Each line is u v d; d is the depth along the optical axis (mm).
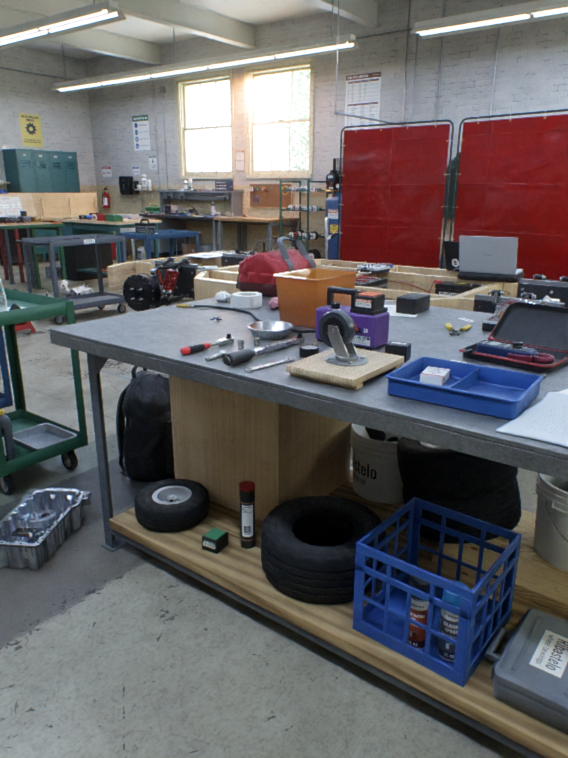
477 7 7276
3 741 1513
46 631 1885
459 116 7700
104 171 12128
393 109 8201
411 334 1966
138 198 11718
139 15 7577
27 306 2841
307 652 1802
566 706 1357
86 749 1491
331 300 1880
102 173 12180
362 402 1333
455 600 1522
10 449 2667
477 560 1951
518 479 2888
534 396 1349
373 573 1600
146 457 2747
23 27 6752
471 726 1478
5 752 1484
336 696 1647
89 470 2958
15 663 1759
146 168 11383
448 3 7462
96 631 1885
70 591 2071
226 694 1652
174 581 2124
